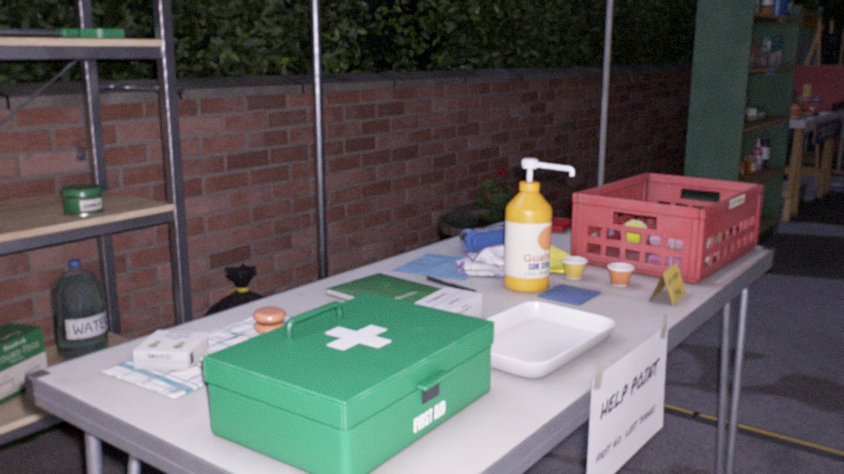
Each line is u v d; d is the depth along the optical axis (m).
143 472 2.311
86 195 2.094
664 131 6.784
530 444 0.982
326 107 3.441
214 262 3.062
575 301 1.504
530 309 1.411
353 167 3.634
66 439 2.507
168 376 1.155
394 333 1.040
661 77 6.548
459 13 4.871
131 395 1.099
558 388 1.124
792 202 5.914
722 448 2.023
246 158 3.117
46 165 2.475
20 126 2.395
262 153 3.181
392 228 3.928
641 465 2.355
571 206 5.530
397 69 4.550
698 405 2.755
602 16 6.166
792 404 2.764
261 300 1.520
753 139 5.266
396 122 3.839
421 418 0.965
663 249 1.653
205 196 2.987
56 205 2.240
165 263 2.884
